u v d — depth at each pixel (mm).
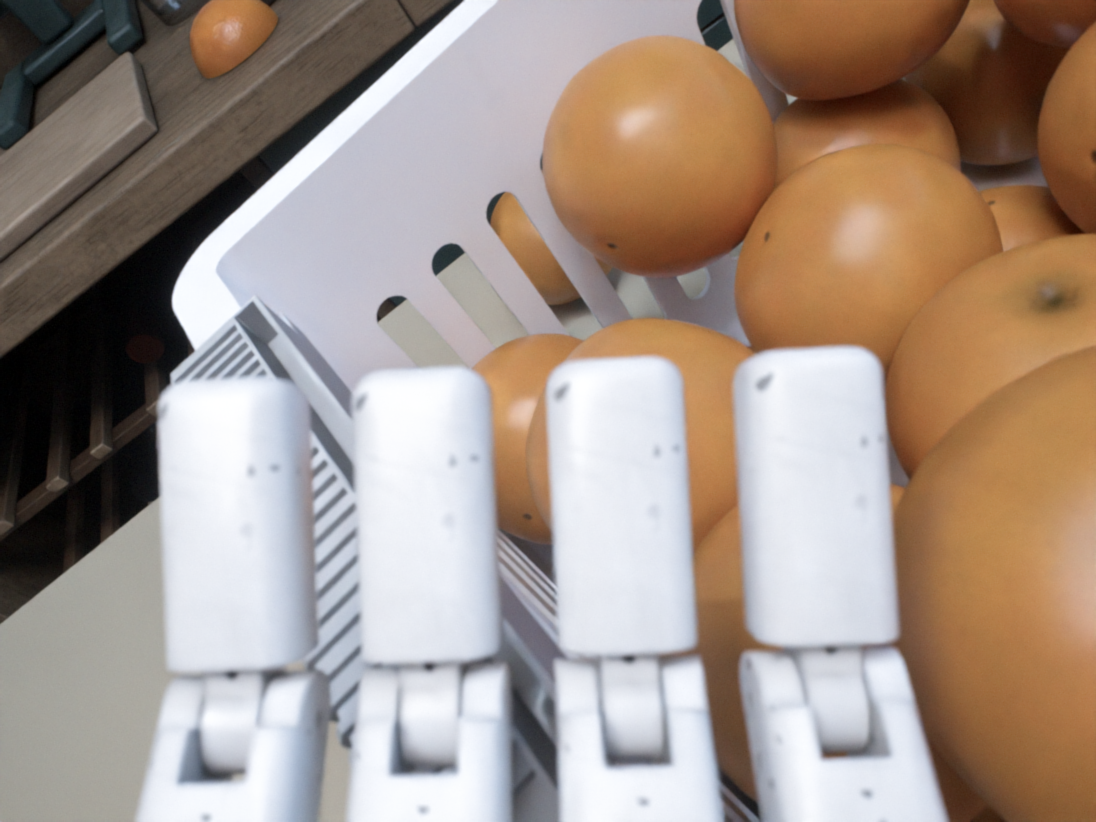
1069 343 146
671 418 80
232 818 74
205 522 80
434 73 237
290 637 81
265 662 80
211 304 215
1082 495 88
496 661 125
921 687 103
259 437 81
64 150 620
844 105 273
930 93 306
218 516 80
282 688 83
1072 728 84
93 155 576
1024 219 235
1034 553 89
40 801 437
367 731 78
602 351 197
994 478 96
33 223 583
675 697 80
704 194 221
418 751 80
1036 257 162
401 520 80
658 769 75
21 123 757
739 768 150
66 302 589
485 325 483
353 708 118
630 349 193
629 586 79
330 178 235
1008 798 95
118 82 658
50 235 572
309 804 81
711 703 150
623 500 79
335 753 363
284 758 78
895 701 77
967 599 94
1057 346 147
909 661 105
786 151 283
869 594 78
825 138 273
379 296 261
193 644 80
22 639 530
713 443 182
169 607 81
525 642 112
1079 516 87
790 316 211
